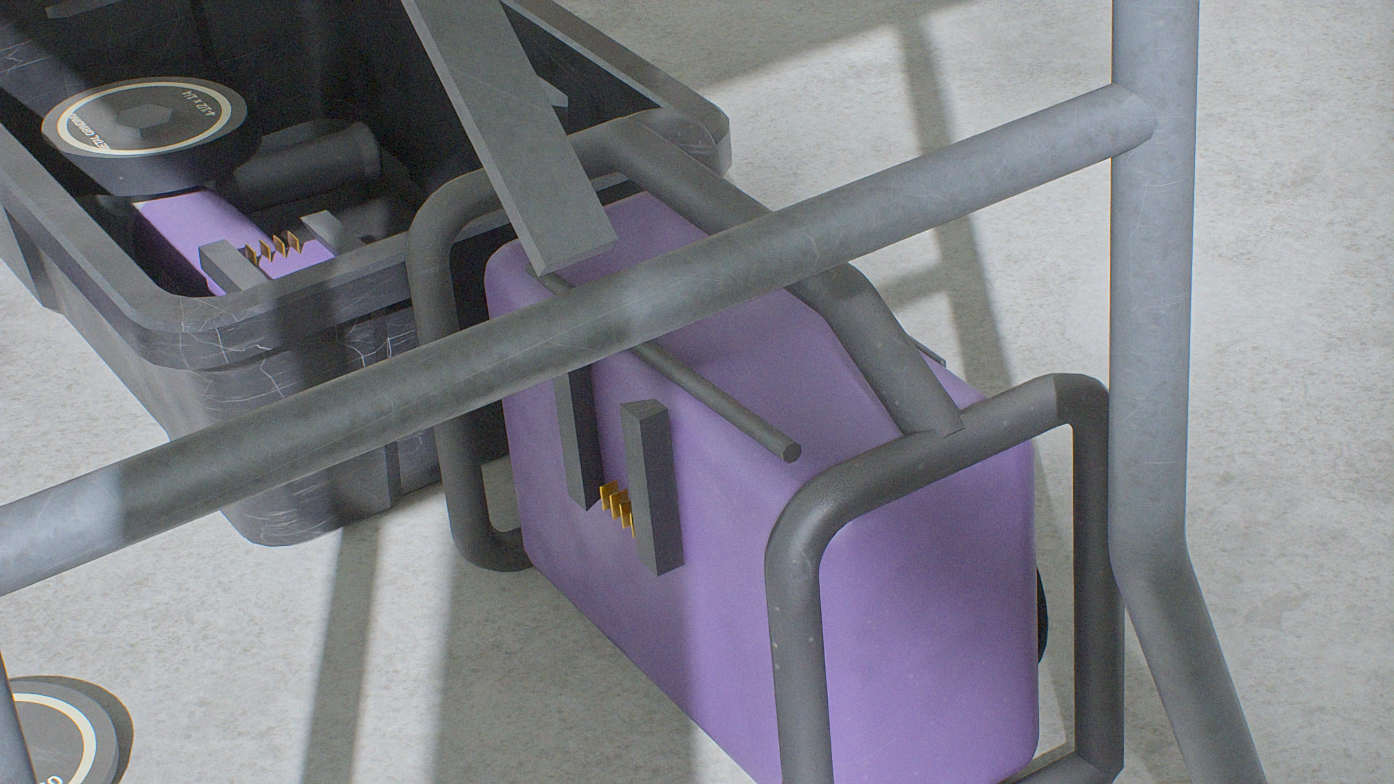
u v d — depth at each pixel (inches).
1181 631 33.58
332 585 48.61
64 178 56.03
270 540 49.29
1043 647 41.19
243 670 46.67
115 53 60.69
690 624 41.78
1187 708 34.63
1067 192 58.98
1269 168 59.18
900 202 27.85
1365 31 64.65
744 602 39.62
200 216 55.84
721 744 42.54
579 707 45.05
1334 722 43.18
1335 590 46.11
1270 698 43.81
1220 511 48.35
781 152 61.71
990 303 55.21
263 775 44.20
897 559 37.84
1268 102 61.88
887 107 63.24
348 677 46.26
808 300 38.14
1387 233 56.34
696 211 40.29
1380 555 46.86
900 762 39.86
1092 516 39.02
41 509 23.97
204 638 47.55
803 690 37.05
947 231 57.93
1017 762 41.42
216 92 58.63
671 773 43.42
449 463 46.40
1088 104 29.07
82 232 47.73
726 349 40.96
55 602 48.85
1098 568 39.51
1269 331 53.42
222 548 49.90
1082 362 52.99
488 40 27.21
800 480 37.80
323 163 59.90
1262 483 48.99
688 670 42.57
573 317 26.22
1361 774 42.07
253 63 62.82
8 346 56.95
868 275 56.59
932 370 39.97
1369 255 55.63
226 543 50.02
